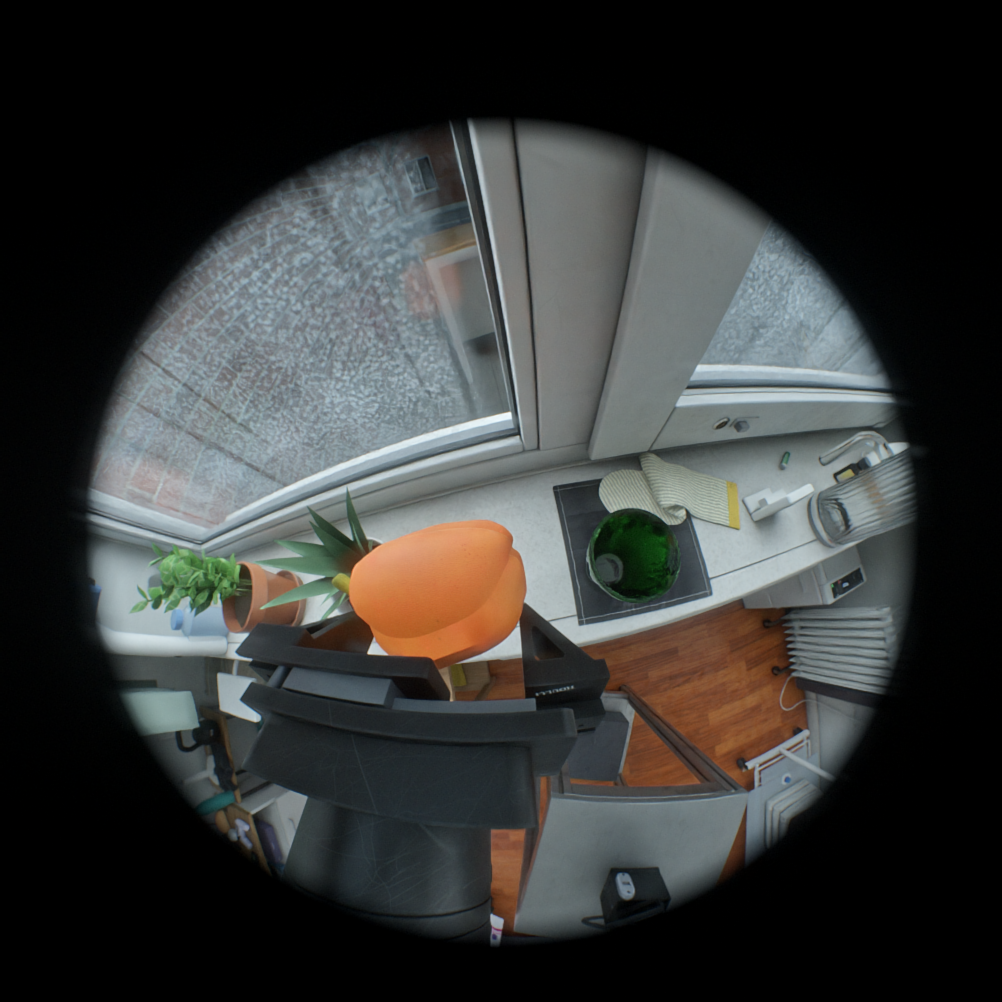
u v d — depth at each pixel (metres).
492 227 0.084
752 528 0.268
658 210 0.060
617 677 0.969
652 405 0.211
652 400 0.204
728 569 0.261
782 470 0.281
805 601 0.577
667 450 0.322
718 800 0.228
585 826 0.260
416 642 0.092
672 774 0.762
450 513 0.346
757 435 0.272
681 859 0.198
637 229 0.077
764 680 0.802
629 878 0.188
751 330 0.140
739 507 0.280
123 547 0.218
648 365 0.163
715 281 0.090
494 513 0.336
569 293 0.122
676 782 0.743
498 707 0.058
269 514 0.332
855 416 0.209
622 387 0.187
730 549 0.268
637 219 0.072
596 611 0.277
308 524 0.365
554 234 0.086
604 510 0.312
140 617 0.230
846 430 0.270
